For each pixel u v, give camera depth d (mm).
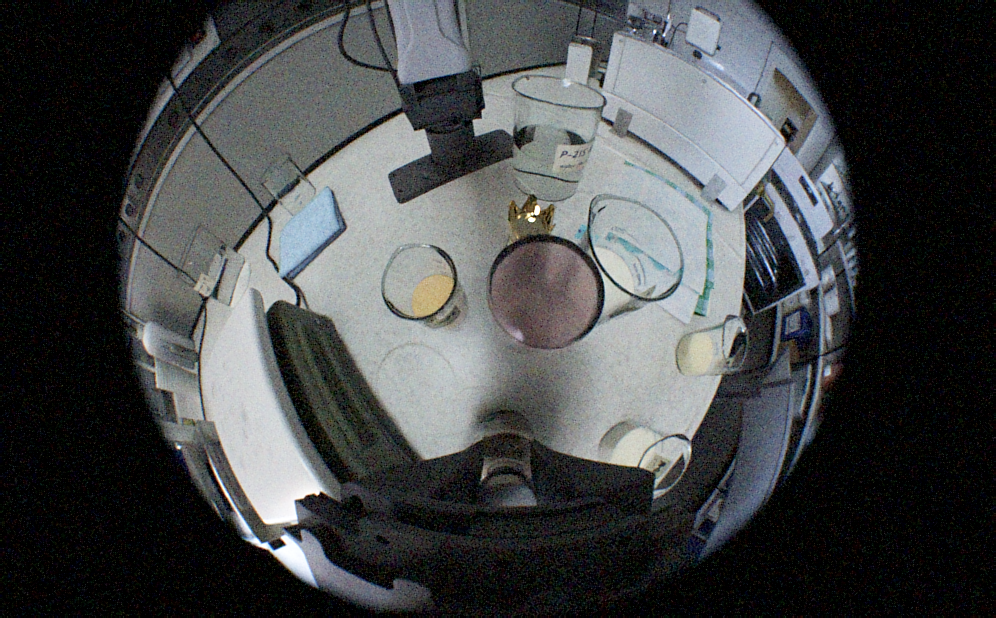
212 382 53
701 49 248
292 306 138
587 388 152
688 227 200
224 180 172
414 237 234
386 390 160
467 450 67
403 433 141
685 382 135
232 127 134
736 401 255
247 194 236
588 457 120
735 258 190
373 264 221
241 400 55
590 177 265
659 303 177
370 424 120
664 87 192
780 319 578
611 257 173
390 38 247
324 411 91
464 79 144
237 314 85
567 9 370
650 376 147
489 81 473
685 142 229
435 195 262
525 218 147
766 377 169
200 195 129
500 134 304
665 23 274
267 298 207
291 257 216
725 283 176
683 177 270
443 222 241
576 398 149
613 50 206
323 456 69
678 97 185
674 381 139
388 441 119
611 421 134
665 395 135
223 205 192
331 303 202
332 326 189
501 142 293
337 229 233
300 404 86
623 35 170
